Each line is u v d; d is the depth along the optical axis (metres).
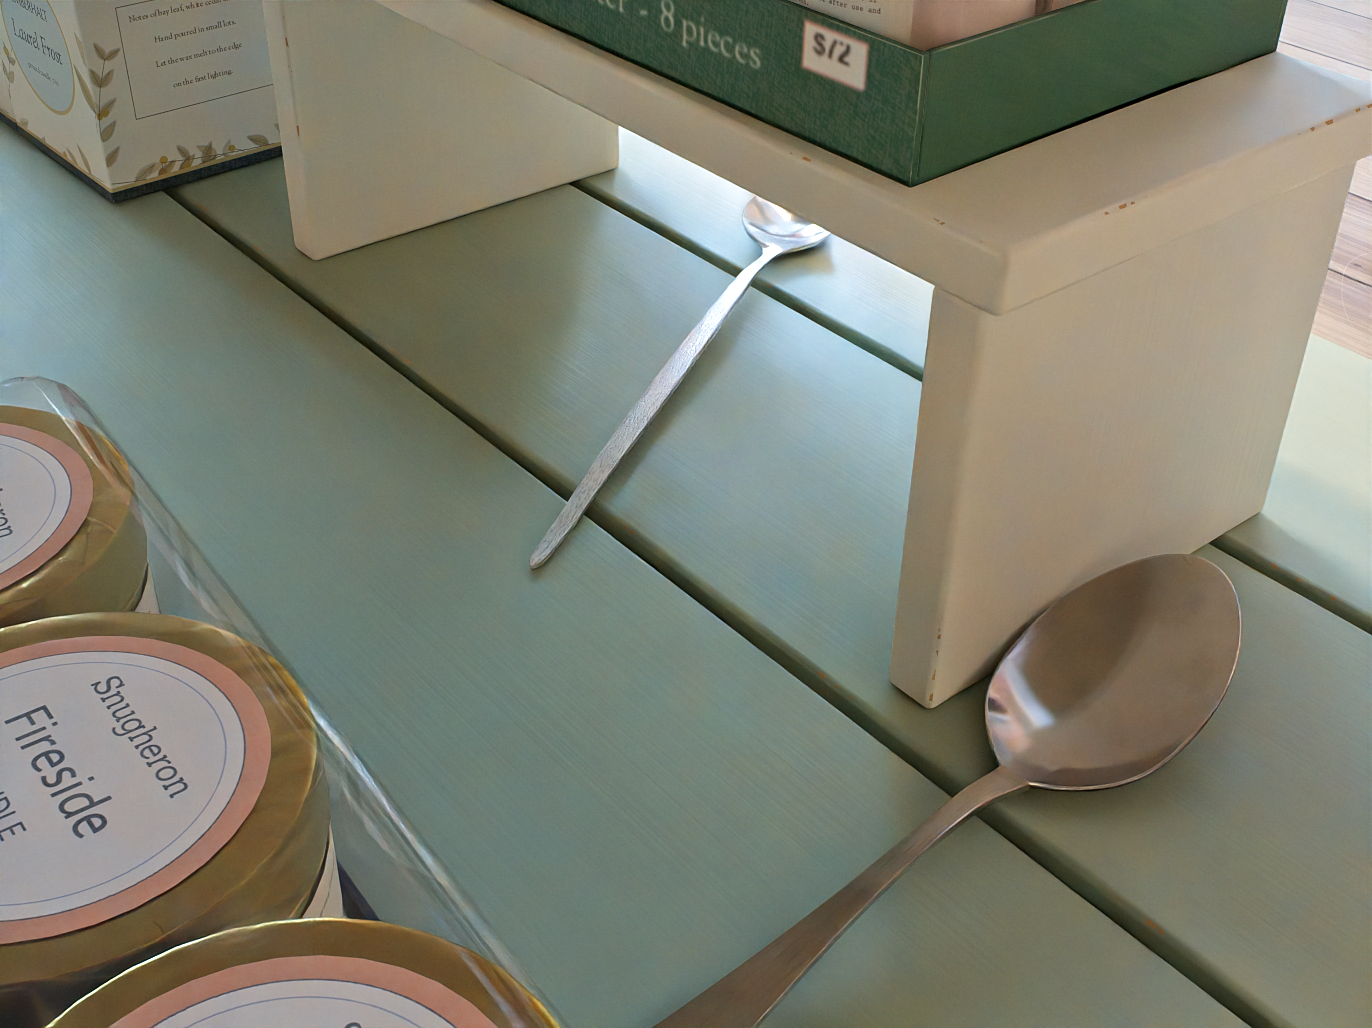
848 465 0.443
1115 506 0.373
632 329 0.502
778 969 0.298
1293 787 0.346
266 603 0.390
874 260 0.543
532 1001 0.198
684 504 0.427
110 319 0.502
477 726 0.357
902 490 0.434
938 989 0.302
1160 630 0.363
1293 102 0.353
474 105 0.546
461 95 0.541
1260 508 0.425
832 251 0.548
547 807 0.338
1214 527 0.413
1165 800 0.342
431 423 0.457
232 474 0.435
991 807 0.341
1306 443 0.456
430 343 0.493
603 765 0.348
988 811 0.342
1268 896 0.321
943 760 0.351
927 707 0.362
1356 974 0.306
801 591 0.398
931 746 0.354
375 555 0.407
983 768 0.349
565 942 0.309
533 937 0.310
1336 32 1.335
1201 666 0.354
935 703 0.362
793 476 0.438
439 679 0.369
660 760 0.349
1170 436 0.375
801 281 0.530
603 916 0.314
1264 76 0.365
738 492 0.432
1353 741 0.358
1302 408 0.471
